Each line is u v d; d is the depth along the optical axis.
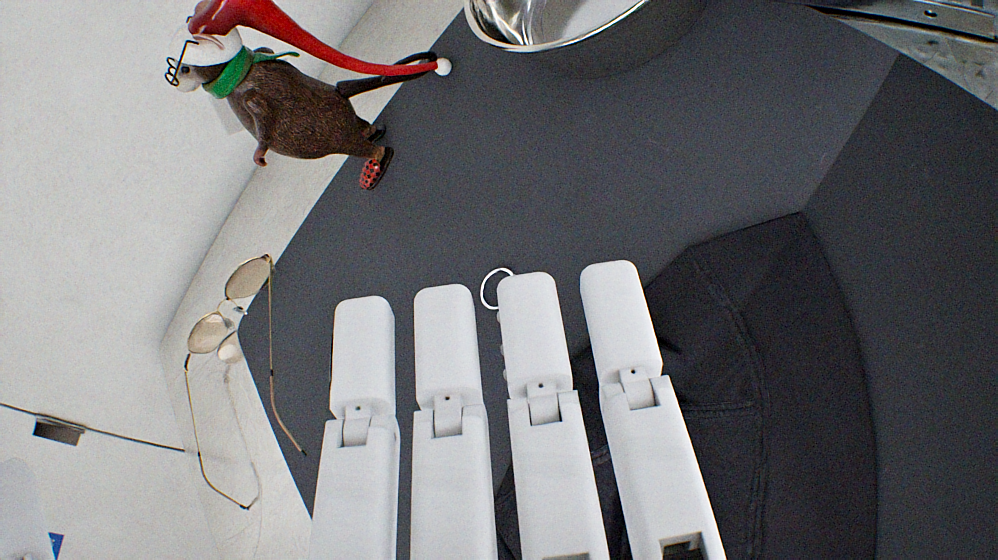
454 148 0.350
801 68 0.233
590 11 0.316
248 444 0.399
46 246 0.430
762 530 0.184
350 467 0.121
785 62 0.239
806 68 0.232
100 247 0.464
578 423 0.124
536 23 0.340
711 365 0.212
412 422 0.308
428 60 0.379
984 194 0.172
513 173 0.317
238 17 0.281
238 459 0.402
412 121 0.383
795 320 0.201
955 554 0.146
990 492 0.145
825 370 0.191
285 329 0.402
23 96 0.354
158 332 0.544
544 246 0.291
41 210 0.412
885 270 0.192
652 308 0.242
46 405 0.501
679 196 0.255
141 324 0.528
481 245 0.315
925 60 0.199
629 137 0.279
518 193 0.310
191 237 0.515
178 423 0.476
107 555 0.649
